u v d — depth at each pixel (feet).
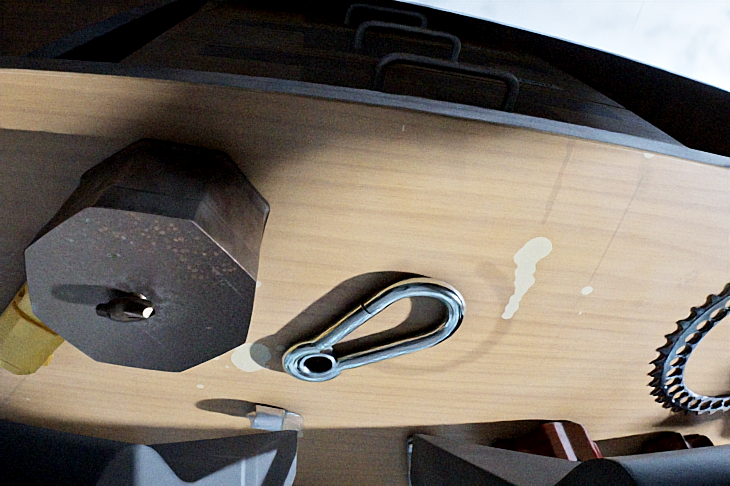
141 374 1.010
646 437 1.275
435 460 0.285
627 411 1.195
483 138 0.785
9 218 0.801
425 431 1.163
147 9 1.821
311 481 1.253
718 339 1.083
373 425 1.137
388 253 0.887
